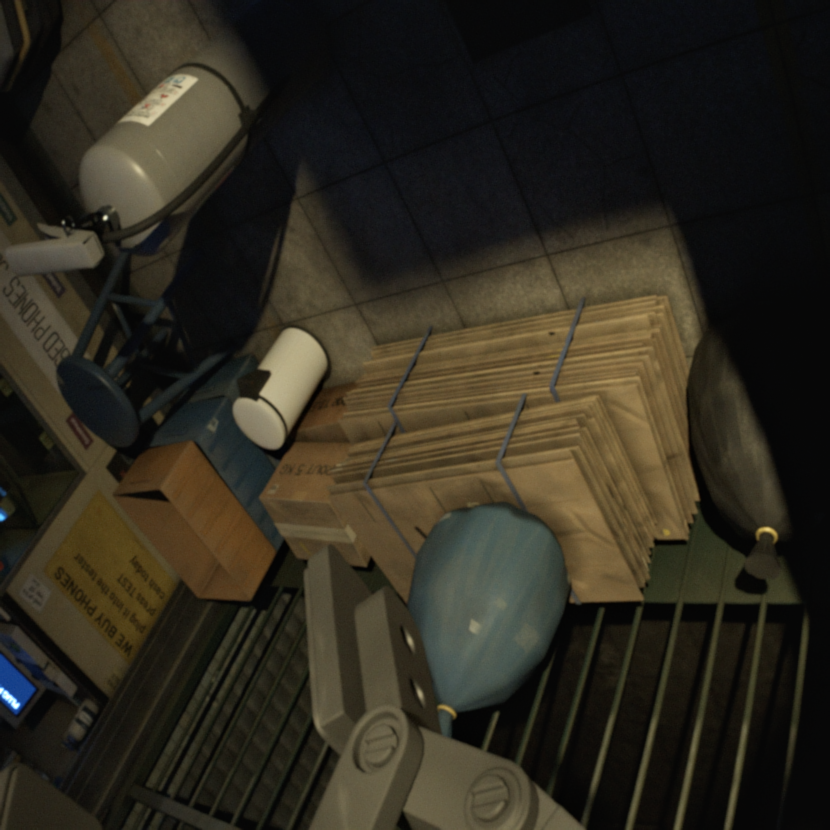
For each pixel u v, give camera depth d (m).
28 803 0.167
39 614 2.232
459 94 1.571
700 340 1.634
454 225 1.795
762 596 1.639
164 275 2.374
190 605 2.605
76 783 2.199
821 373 1.378
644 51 1.352
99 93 1.986
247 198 2.015
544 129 1.542
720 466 1.434
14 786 0.166
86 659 2.348
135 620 2.507
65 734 2.514
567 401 1.610
